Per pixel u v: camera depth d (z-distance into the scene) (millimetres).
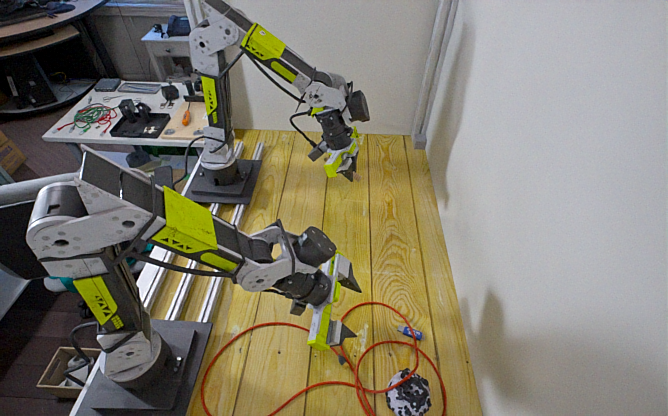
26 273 1098
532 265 477
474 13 745
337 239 882
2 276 1572
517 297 513
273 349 690
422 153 1129
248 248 508
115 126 1552
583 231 379
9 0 2304
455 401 628
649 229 298
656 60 299
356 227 910
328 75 761
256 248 522
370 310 749
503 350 548
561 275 413
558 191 427
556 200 430
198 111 1653
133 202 361
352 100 757
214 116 807
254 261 509
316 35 975
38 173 2412
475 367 654
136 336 509
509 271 540
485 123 660
